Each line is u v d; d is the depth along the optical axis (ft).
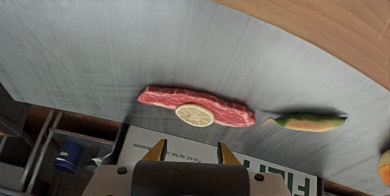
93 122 6.793
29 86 0.806
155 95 0.812
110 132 7.353
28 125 7.234
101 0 0.459
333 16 0.344
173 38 0.587
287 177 1.333
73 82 0.790
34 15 0.474
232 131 1.047
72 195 7.730
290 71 0.656
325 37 0.392
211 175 0.380
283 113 0.865
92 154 7.382
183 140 1.184
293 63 0.623
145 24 0.541
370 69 0.438
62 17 0.497
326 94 0.720
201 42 0.595
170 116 0.988
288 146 1.099
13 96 0.874
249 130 1.019
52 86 0.812
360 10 0.317
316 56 0.581
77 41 0.591
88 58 0.667
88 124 6.938
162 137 1.152
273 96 0.782
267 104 0.829
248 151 1.212
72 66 0.702
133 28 0.554
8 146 5.940
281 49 0.582
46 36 0.558
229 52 0.621
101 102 0.920
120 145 1.161
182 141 1.181
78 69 0.719
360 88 0.656
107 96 0.876
